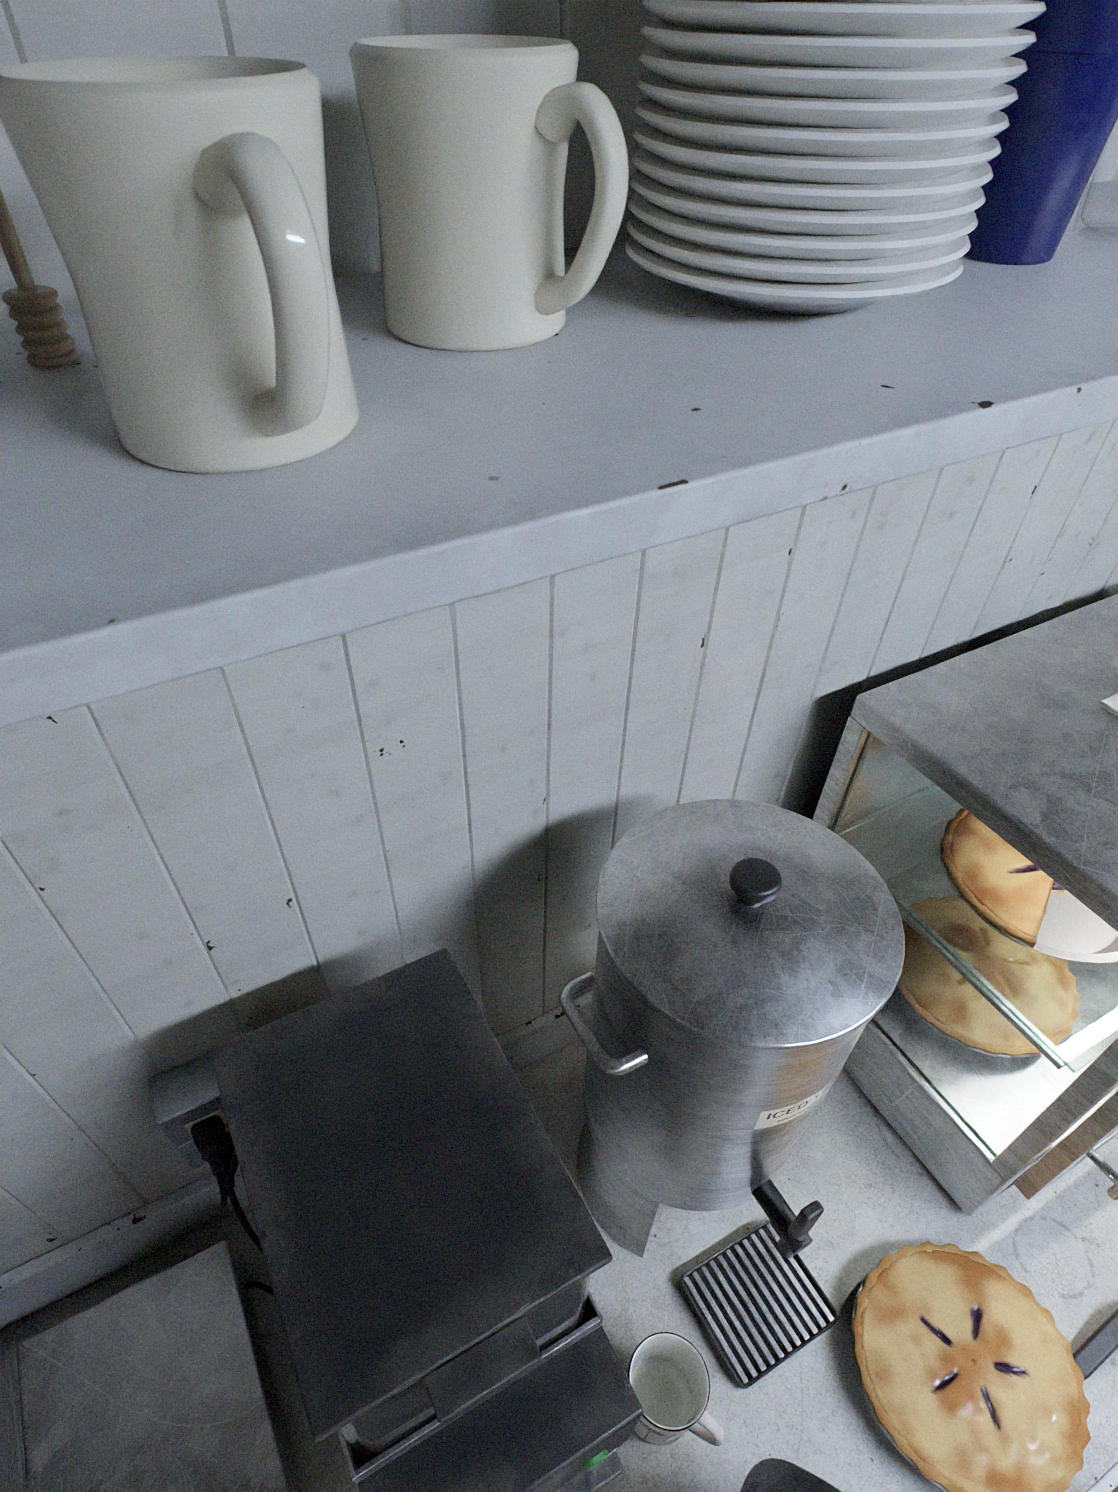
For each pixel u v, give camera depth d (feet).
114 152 0.680
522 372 1.109
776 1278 3.150
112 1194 2.923
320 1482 2.726
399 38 1.099
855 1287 3.139
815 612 2.738
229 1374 2.738
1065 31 1.828
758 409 1.021
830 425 0.987
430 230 1.071
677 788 3.012
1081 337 1.229
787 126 1.074
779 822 2.396
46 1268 2.913
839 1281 3.153
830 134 1.045
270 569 0.745
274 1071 2.098
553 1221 1.851
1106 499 3.171
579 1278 1.774
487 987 3.264
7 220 1.012
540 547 0.834
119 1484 2.539
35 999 2.175
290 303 0.708
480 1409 2.077
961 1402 2.746
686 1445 2.801
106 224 0.723
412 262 1.107
